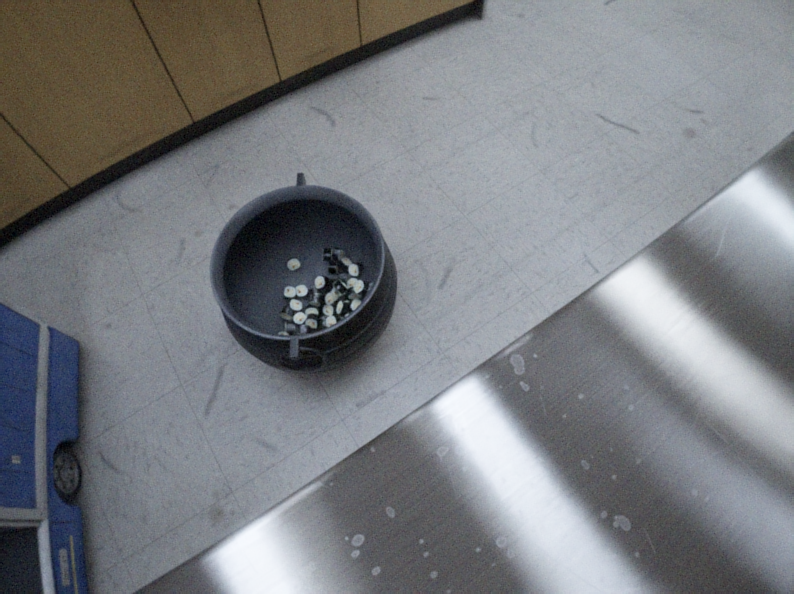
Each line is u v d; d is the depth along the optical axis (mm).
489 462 164
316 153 1410
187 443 1037
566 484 160
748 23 1758
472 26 1684
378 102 1504
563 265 1230
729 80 1574
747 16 1784
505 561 149
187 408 1072
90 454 1022
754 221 209
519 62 1590
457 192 1339
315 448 1032
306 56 1387
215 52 1198
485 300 1188
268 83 1386
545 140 1426
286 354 868
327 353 882
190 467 1013
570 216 1299
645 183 1351
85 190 1335
